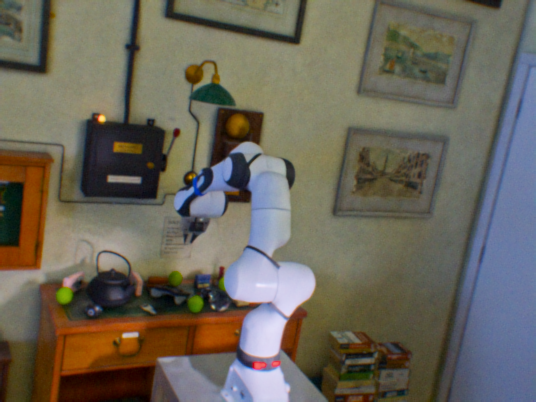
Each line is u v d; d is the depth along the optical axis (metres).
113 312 2.169
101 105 2.262
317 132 2.717
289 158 2.685
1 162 2.070
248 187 1.783
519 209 3.075
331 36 2.624
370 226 2.995
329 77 2.672
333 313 3.031
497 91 3.141
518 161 3.092
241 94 2.503
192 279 2.588
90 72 2.215
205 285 2.514
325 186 2.812
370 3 2.669
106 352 2.119
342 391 2.772
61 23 2.132
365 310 3.122
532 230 3.007
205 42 2.379
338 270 2.975
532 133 3.030
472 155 3.180
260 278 1.649
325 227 2.872
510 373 3.089
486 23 2.992
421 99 2.917
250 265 1.655
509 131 3.130
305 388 1.863
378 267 3.088
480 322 3.257
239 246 2.686
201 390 1.758
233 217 2.634
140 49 2.274
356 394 2.797
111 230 2.402
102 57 2.221
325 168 2.786
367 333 3.169
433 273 3.275
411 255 3.169
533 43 3.050
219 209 2.148
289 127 2.645
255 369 1.696
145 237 2.474
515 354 3.067
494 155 3.217
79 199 2.315
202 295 2.371
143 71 2.299
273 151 2.640
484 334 3.232
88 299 2.239
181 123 2.419
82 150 2.273
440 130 3.038
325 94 2.685
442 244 3.249
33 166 2.121
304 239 2.835
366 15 2.676
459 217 3.254
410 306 3.260
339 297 3.022
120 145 2.235
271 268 1.673
